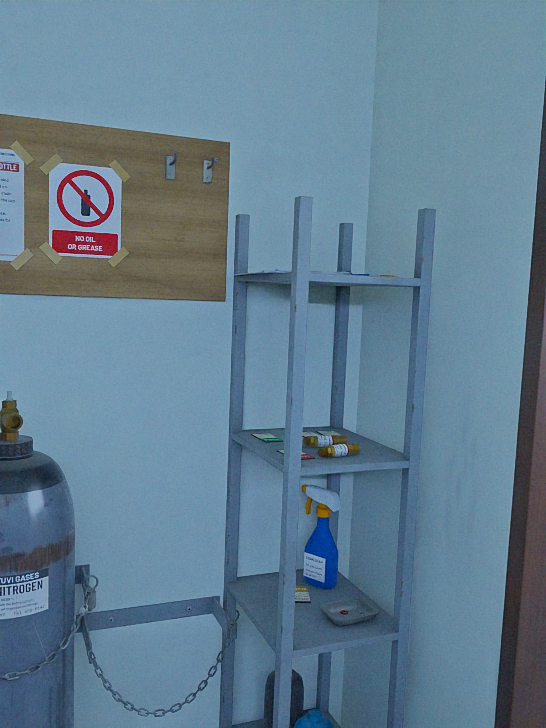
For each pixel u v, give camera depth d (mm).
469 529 1255
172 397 1476
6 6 1271
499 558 1180
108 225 1371
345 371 1595
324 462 1266
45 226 1327
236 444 1515
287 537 1226
